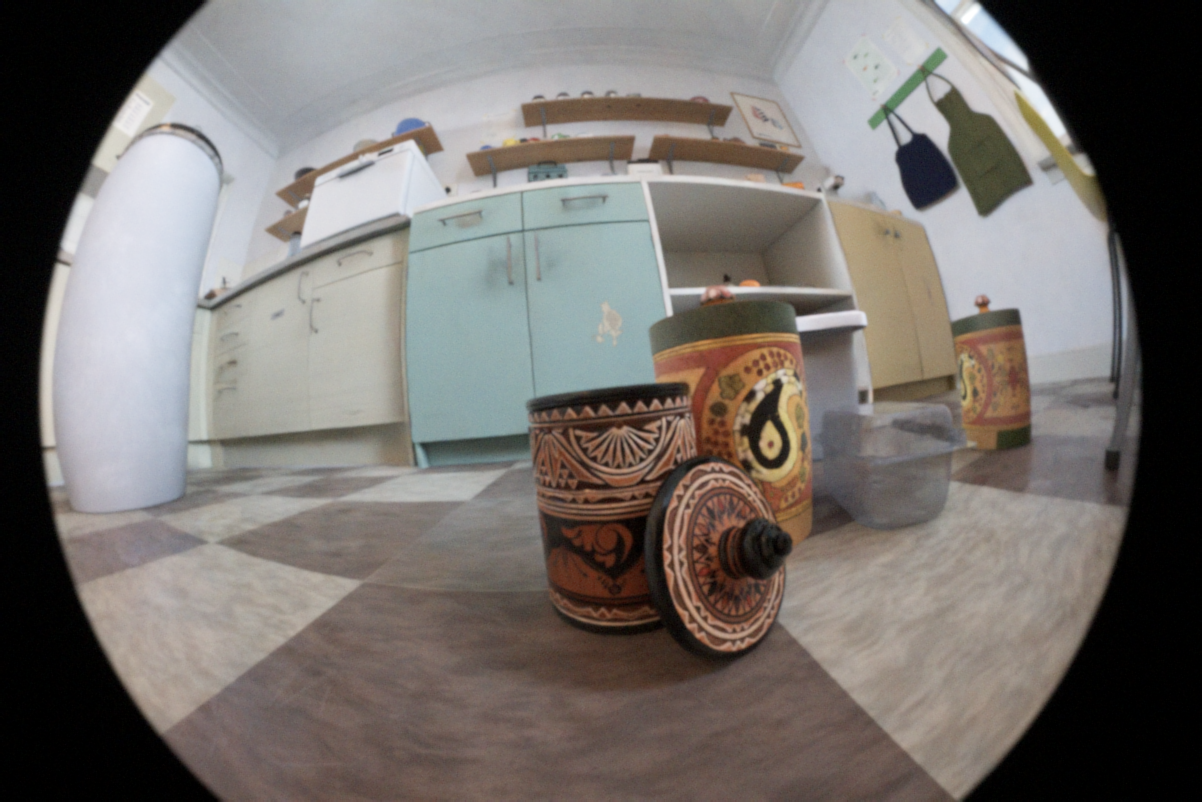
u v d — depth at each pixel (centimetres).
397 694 9.7
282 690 6.9
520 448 97.7
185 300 36.7
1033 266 40.8
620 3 112.4
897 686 5.8
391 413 97.6
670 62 163.1
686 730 8.0
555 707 10.2
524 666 13.1
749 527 12.8
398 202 98.9
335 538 30.6
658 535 12.4
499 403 92.2
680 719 8.7
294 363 97.4
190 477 61.7
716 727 7.8
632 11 119.3
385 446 103.4
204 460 92.5
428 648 14.0
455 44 130.0
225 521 28.9
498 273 93.9
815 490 33.3
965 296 86.2
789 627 12.8
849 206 98.9
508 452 97.5
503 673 12.5
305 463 102.0
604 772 6.4
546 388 92.7
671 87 163.9
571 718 9.5
